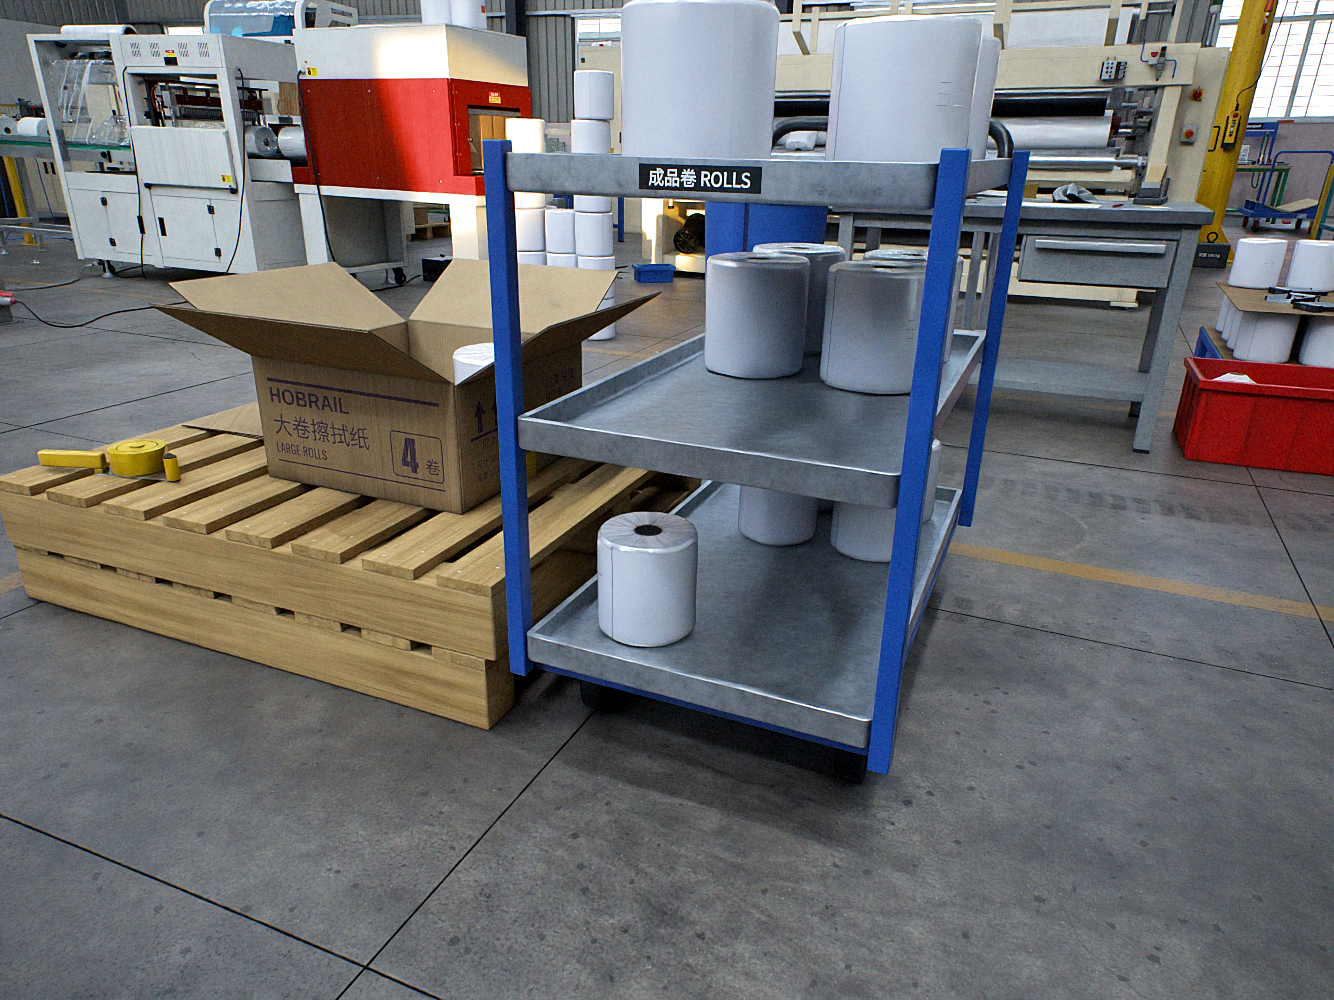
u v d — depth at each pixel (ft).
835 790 4.844
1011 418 11.734
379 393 5.771
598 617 5.047
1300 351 12.669
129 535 5.932
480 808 4.659
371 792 4.762
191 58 18.240
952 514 6.492
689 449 4.030
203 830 4.494
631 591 4.762
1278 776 5.067
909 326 5.200
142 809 4.630
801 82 20.894
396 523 5.703
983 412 6.640
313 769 4.929
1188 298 21.755
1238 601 7.024
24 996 3.651
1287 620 6.760
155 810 4.624
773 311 5.505
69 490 6.105
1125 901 4.193
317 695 5.579
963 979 3.775
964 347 6.603
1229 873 4.378
